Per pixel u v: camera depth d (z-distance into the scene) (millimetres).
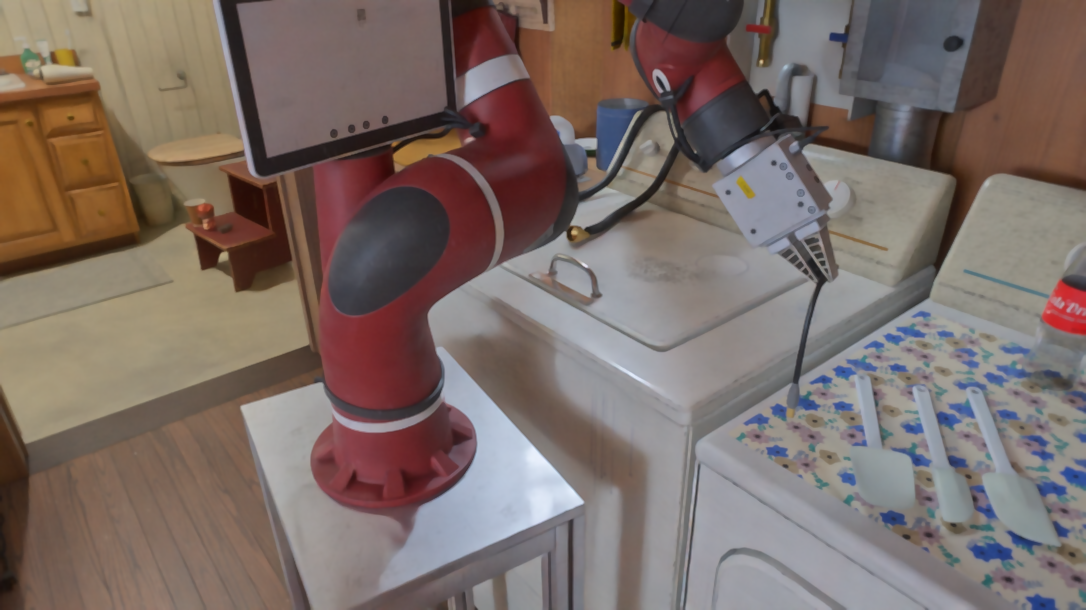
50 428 2373
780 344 999
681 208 1452
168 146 3723
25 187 3302
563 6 1983
